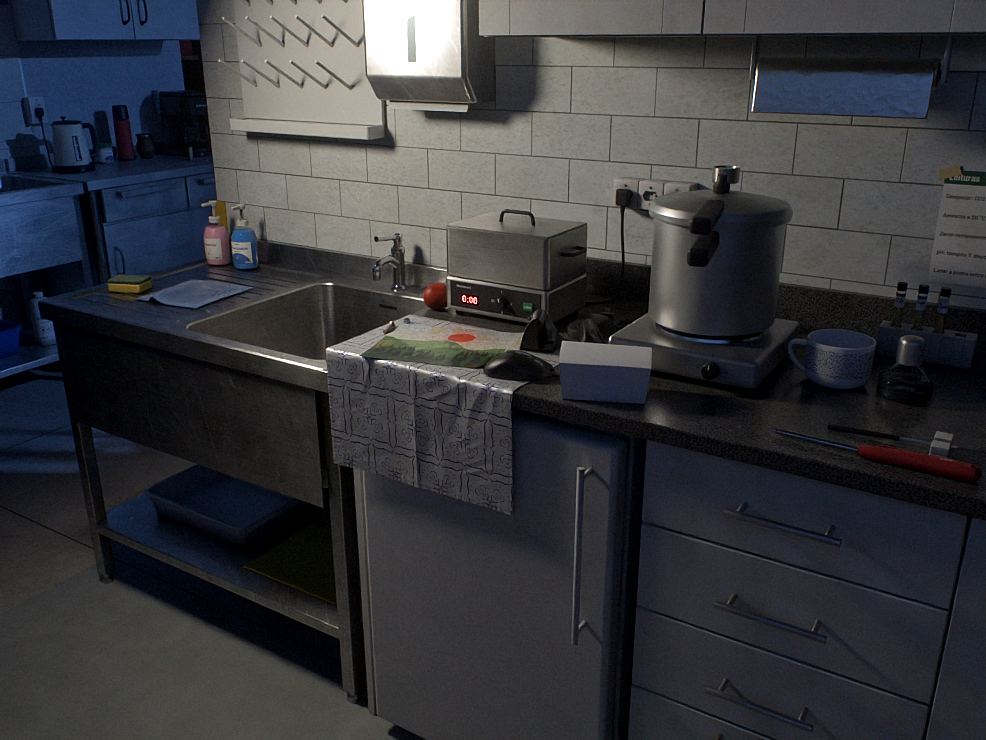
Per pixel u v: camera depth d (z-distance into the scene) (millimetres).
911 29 1332
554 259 1763
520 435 1528
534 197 2106
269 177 2551
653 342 1539
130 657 2234
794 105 1591
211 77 2558
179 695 2104
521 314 1811
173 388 2060
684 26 1509
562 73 1976
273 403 1885
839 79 1544
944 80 1474
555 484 1518
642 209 1969
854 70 1530
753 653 1425
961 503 1155
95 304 2237
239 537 2332
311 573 2222
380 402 1660
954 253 1660
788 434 1305
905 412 1404
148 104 4596
